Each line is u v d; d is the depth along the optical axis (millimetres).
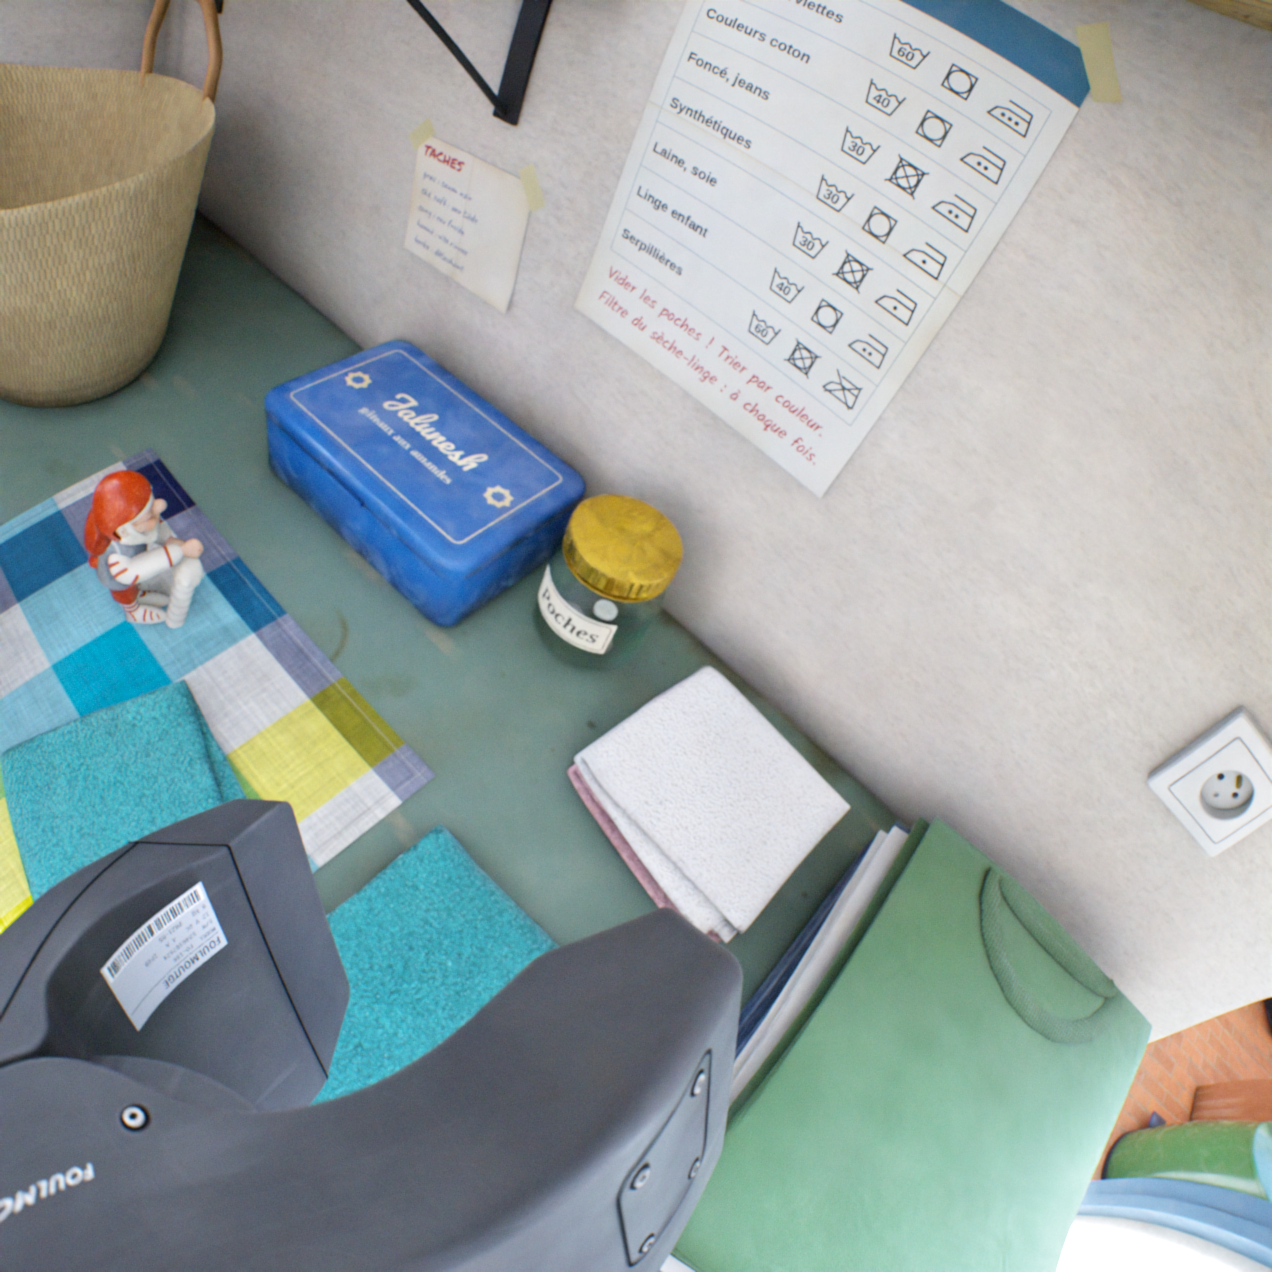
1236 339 236
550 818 449
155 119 521
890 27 264
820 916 448
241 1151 60
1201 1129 1022
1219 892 360
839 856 491
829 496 435
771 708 551
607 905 426
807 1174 274
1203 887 369
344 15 454
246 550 495
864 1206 268
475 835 429
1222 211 210
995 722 434
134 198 378
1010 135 262
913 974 351
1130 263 258
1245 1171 900
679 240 407
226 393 577
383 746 442
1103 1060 341
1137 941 425
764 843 441
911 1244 255
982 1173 285
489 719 477
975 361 336
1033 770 430
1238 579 288
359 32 457
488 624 520
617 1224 74
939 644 435
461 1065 76
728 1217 256
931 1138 296
